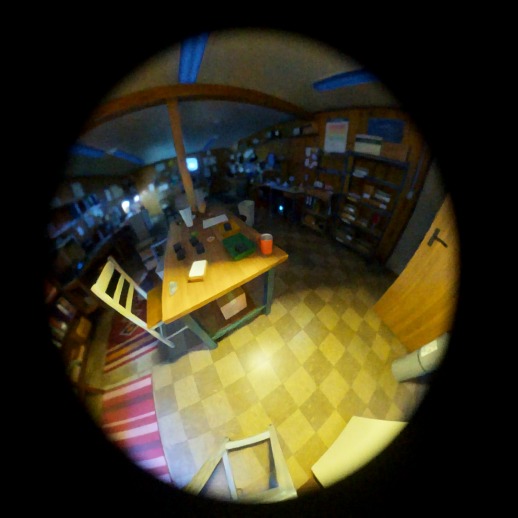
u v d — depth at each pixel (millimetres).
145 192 4148
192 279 606
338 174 1599
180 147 1076
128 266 2100
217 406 660
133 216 2124
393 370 543
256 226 2752
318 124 1560
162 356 916
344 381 667
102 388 518
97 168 1343
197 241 896
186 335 1097
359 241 1640
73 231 981
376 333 858
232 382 799
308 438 442
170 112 783
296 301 1315
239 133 3071
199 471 174
